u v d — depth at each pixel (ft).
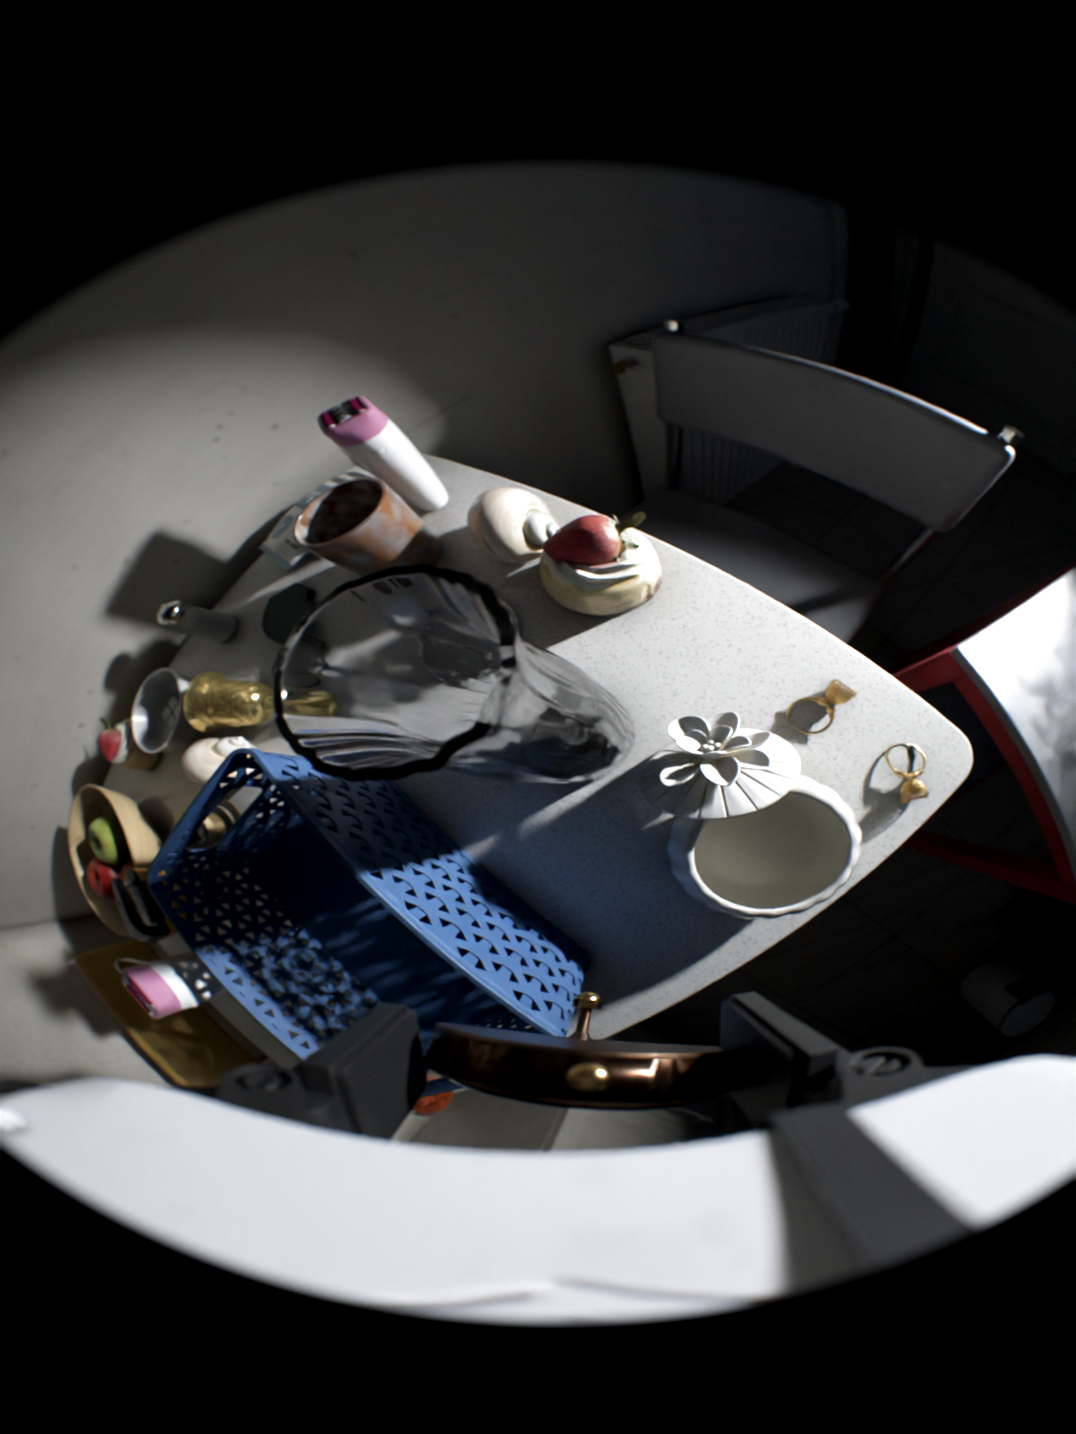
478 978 0.576
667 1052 0.207
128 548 0.898
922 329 1.457
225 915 0.902
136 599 1.077
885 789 0.798
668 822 0.898
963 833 2.674
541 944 0.817
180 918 0.786
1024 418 1.886
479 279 0.586
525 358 1.117
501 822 0.980
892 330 1.820
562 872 0.938
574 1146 1.211
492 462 1.661
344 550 0.840
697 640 0.920
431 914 0.668
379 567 0.959
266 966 0.849
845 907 2.857
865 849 0.794
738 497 3.344
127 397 0.424
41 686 0.955
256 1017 0.682
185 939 0.742
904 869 2.775
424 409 1.168
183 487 0.867
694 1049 0.239
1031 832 2.480
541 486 2.023
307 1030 0.741
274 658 1.196
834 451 1.011
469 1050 0.206
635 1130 1.486
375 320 0.640
